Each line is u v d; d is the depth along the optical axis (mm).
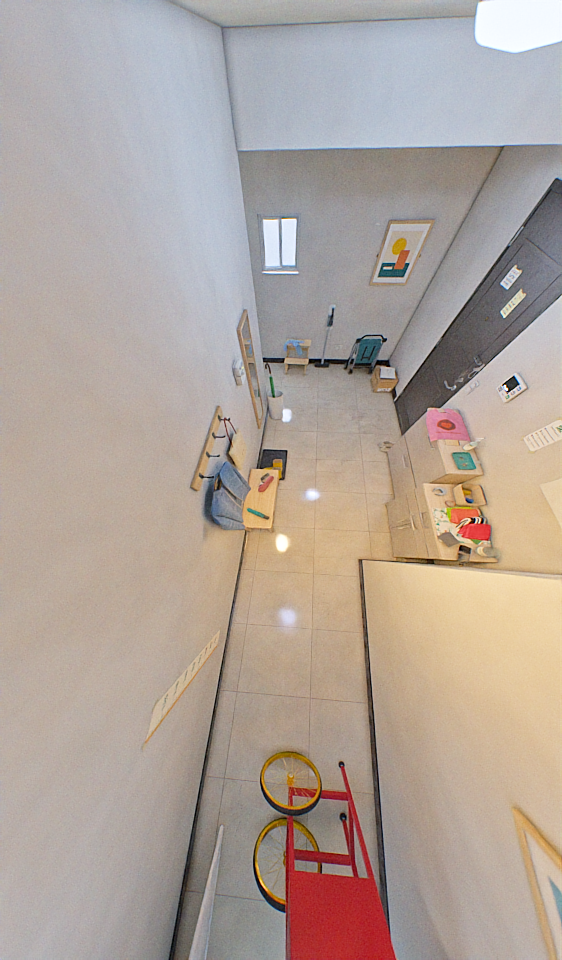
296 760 1601
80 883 558
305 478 2732
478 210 1955
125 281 540
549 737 599
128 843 746
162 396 724
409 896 1094
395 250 2364
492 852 720
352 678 1815
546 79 967
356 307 2934
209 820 1478
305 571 2215
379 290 2732
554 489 1140
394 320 3066
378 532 2393
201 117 816
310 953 826
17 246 336
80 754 526
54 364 400
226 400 1369
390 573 1571
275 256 2505
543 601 639
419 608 1208
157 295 659
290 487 2675
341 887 994
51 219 377
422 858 1028
